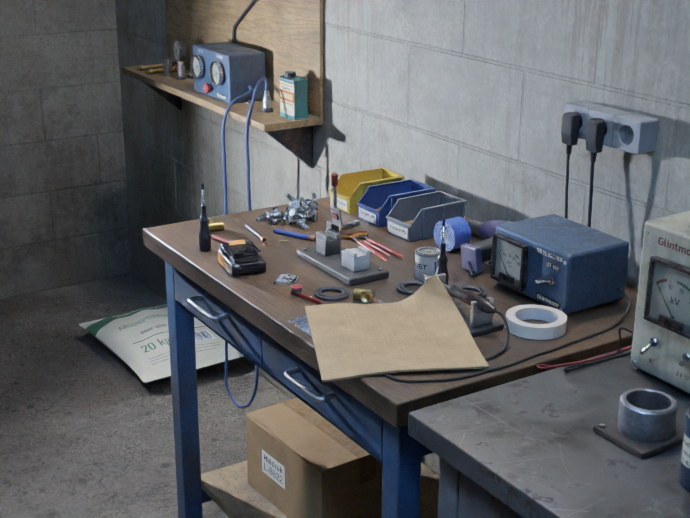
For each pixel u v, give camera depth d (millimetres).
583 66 2275
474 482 1667
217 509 3086
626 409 1628
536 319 2084
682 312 1742
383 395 1785
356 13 2965
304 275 2303
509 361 1908
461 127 2661
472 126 2624
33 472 3267
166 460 3338
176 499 3133
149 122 4376
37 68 4370
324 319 2067
